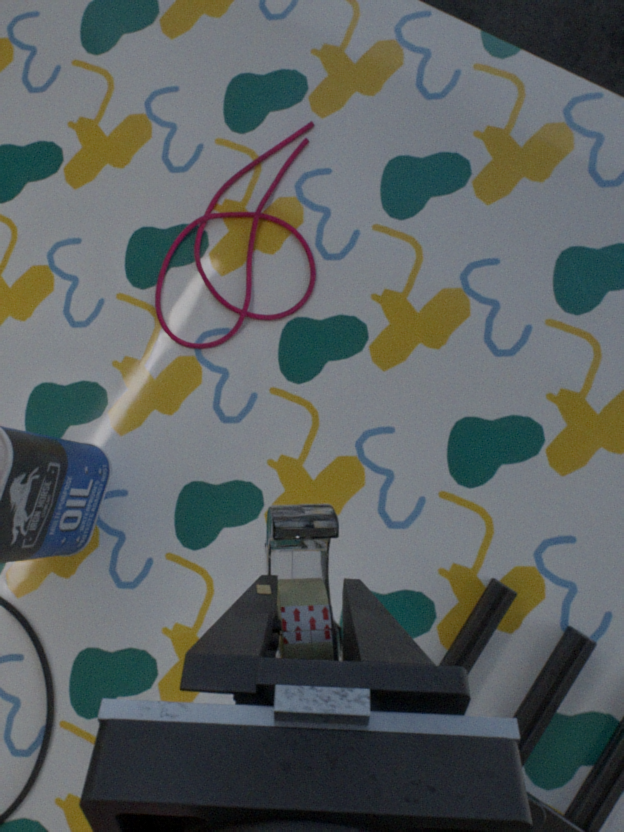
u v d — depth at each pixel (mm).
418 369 597
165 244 642
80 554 619
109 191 656
